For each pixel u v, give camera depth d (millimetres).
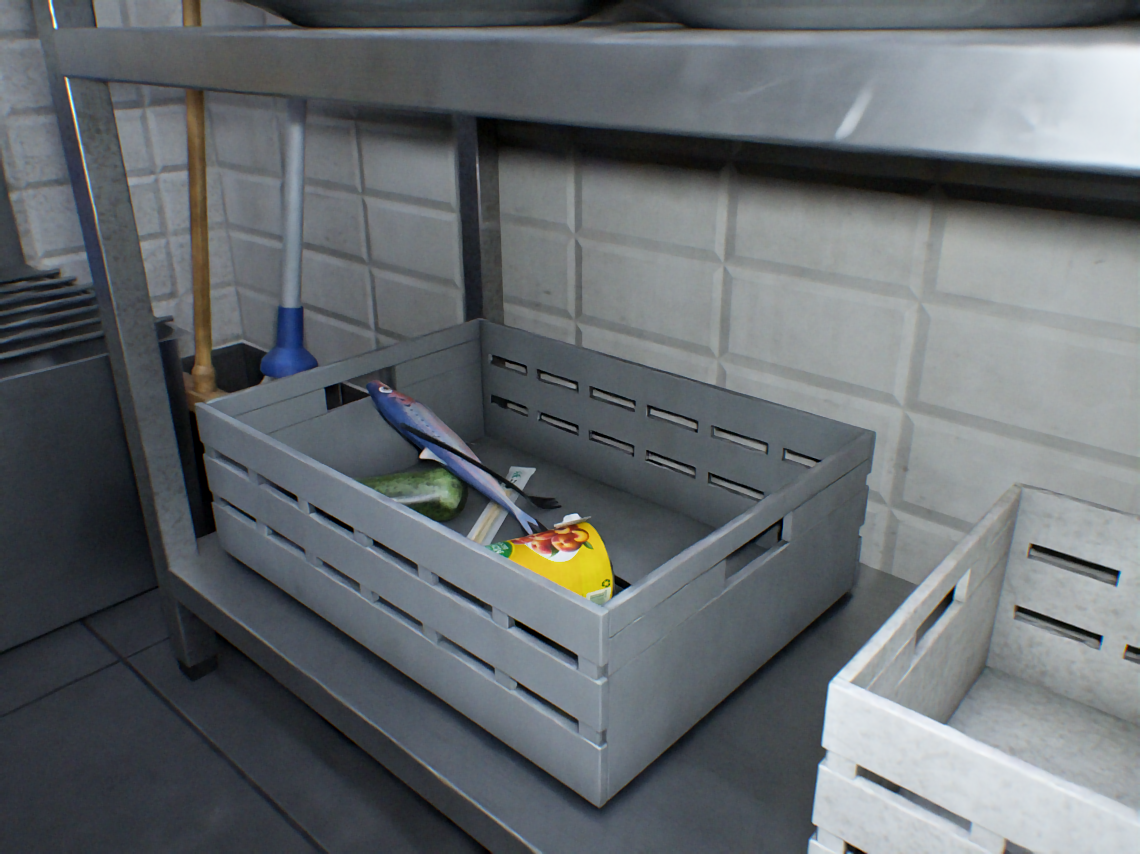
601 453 1031
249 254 1567
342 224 1358
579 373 1016
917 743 463
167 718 920
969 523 836
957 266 775
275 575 862
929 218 779
